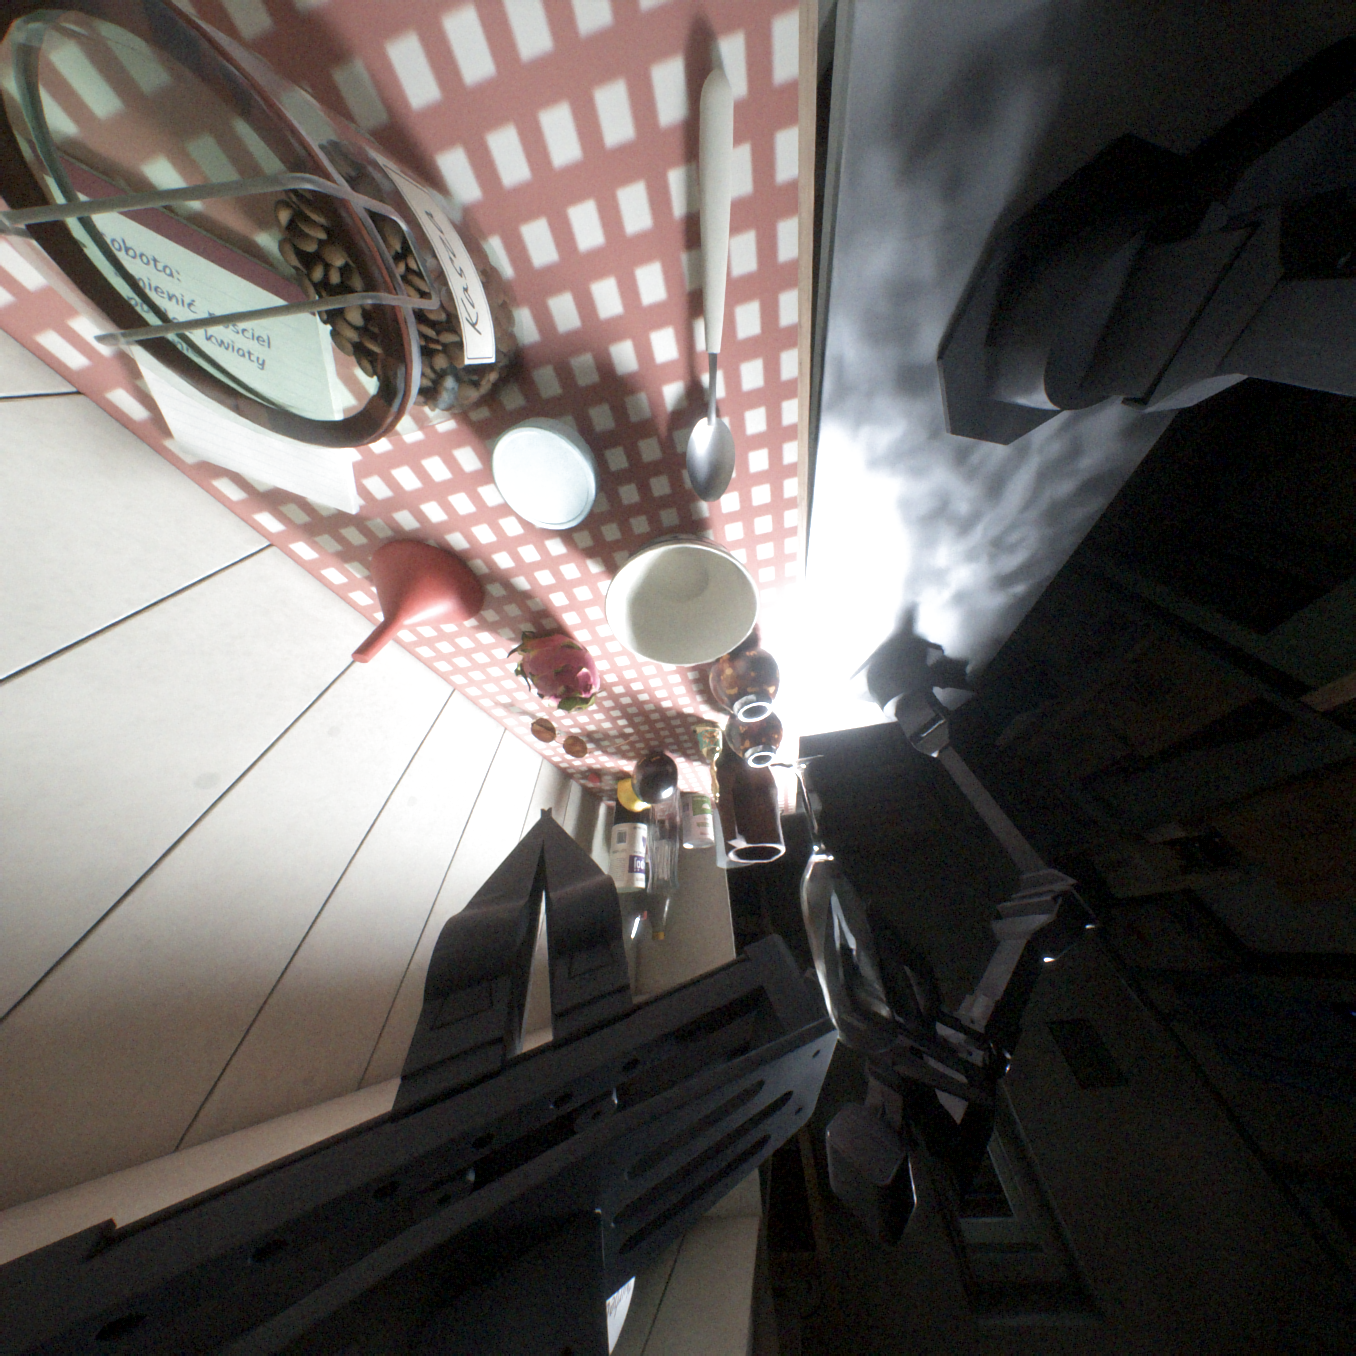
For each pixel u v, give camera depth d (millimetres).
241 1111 204
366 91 139
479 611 352
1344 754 692
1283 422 863
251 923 226
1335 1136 1089
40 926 158
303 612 293
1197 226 216
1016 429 367
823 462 389
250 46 129
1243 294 180
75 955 165
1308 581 954
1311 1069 852
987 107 221
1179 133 233
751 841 516
